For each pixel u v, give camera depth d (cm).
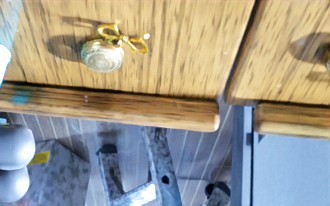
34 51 30.5
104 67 29.2
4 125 13.2
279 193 104.7
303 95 29.8
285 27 24.5
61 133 209.6
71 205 220.4
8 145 12.8
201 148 198.8
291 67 27.5
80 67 31.3
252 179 125.5
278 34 25.1
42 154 216.8
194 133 187.7
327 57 25.3
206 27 25.6
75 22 27.1
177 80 30.7
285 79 28.6
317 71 27.4
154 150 169.0
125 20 26.2
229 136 184.8
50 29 28.1
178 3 24.3
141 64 29.8
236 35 25.8
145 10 25.2
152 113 31.9
